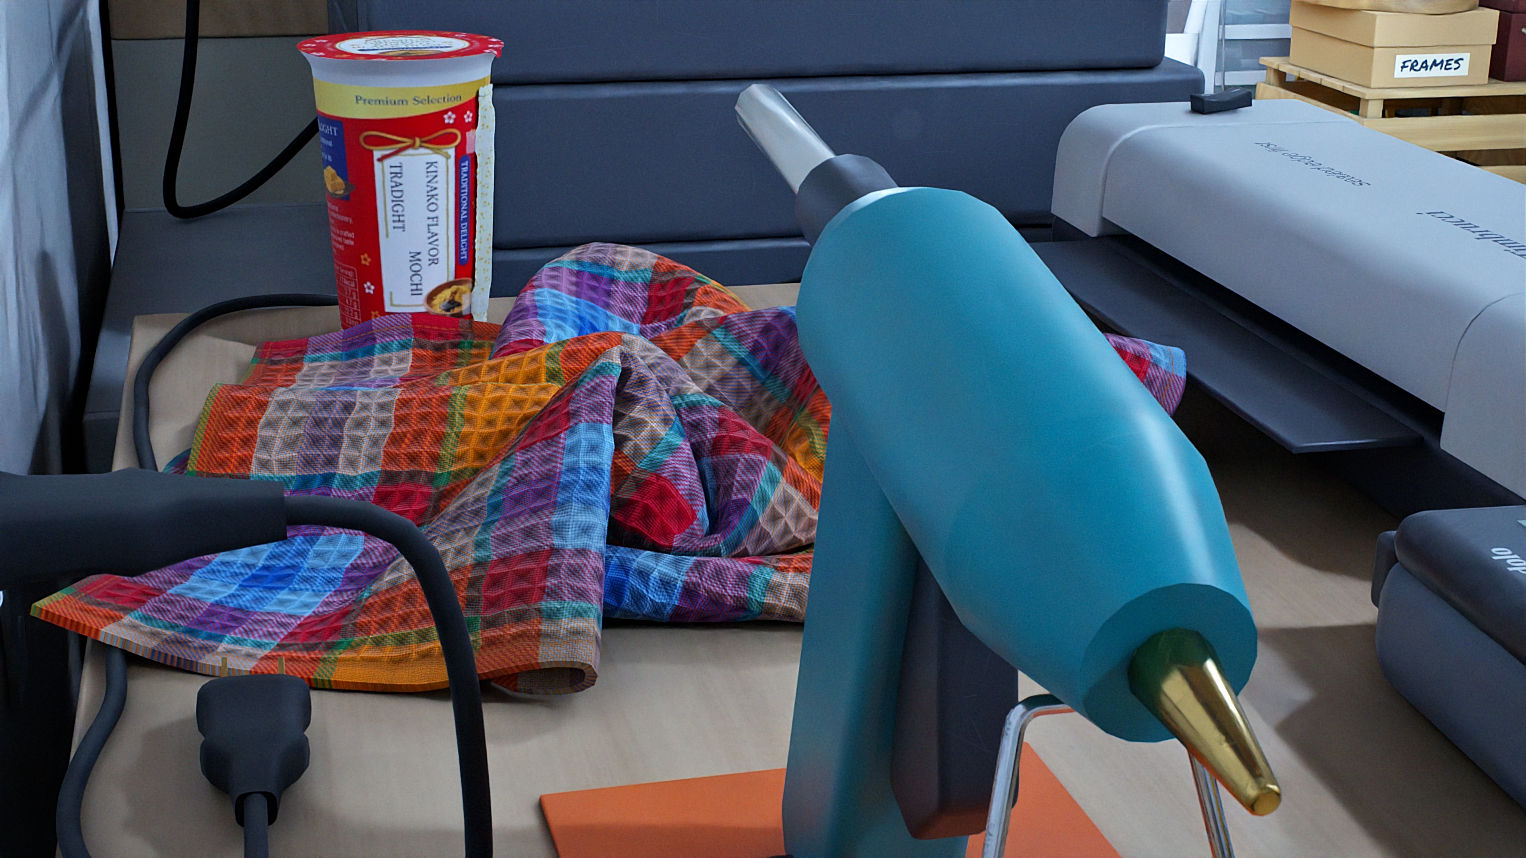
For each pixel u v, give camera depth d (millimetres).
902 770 362
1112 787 462
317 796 454
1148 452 281
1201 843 440
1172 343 680
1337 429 599
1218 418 708
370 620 519
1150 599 262
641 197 888
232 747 449
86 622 515
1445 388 588
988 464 285
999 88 910
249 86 1312
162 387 727
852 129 900
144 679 508
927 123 907
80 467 953
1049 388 291
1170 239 759
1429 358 596
